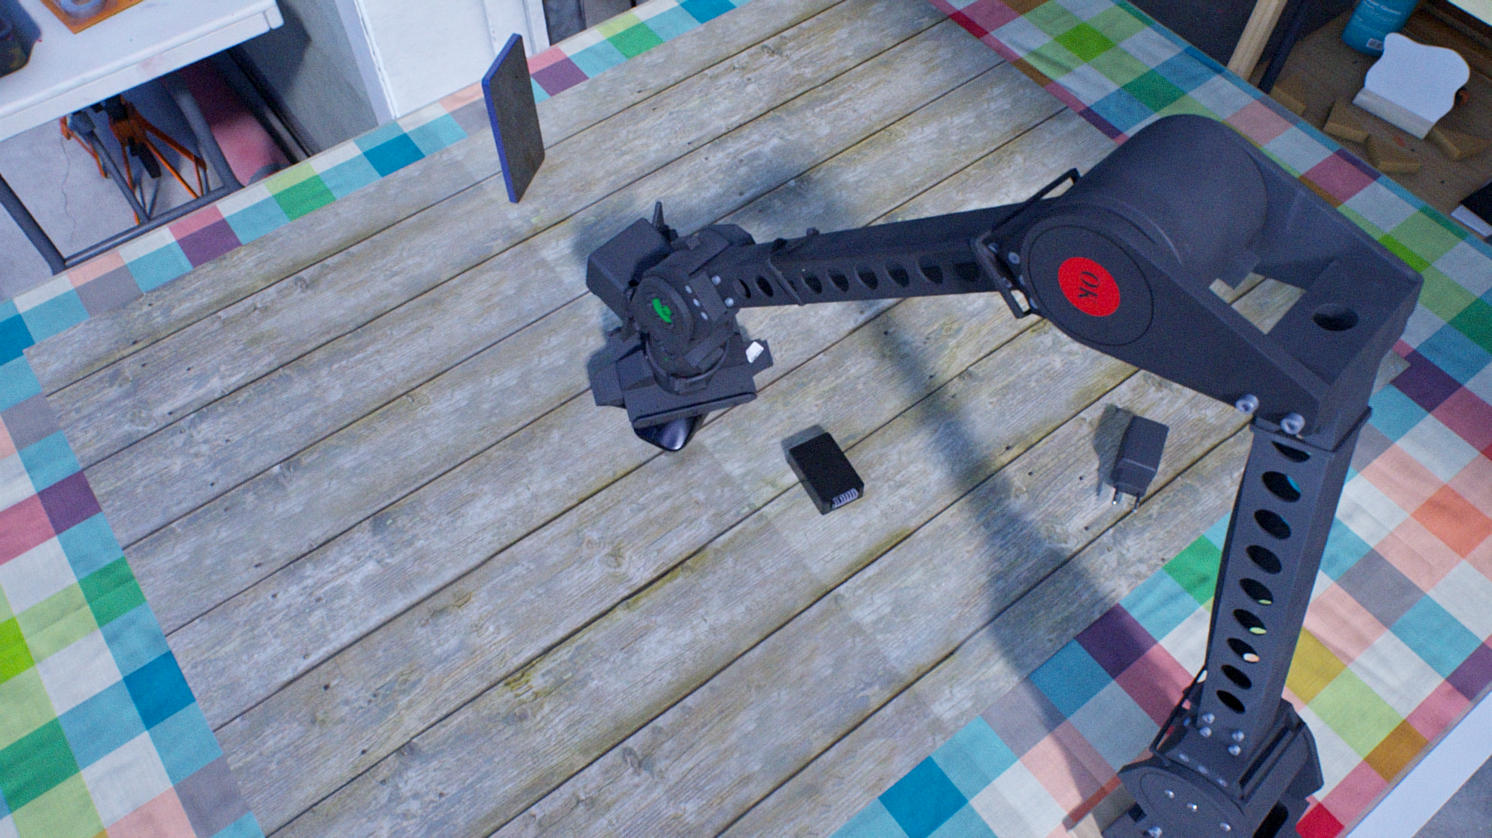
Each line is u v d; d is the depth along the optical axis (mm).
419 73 1352
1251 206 453
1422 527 959
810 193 1174
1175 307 428
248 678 887
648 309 815
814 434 1011
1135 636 906
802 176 1188
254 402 1032
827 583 930
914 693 879
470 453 1001
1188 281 420
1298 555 503
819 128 1228
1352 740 859
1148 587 930
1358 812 830
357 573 937
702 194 1174
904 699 876
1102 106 1249
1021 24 1327
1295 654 897
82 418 1022
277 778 844
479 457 999
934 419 1019
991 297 1097
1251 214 454
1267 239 472
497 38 1372
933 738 859
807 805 832
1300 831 823
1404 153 2115
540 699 877
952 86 1265
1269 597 584
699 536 955
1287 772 667
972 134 1222
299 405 1030
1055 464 993
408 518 965
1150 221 430
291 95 2221
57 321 1087
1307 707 874
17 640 907
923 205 1165
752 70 1280
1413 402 1030
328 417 1022
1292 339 426
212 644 903
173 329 1078
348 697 878
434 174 1191
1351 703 875
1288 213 457
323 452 1002
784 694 879
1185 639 905
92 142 1716
